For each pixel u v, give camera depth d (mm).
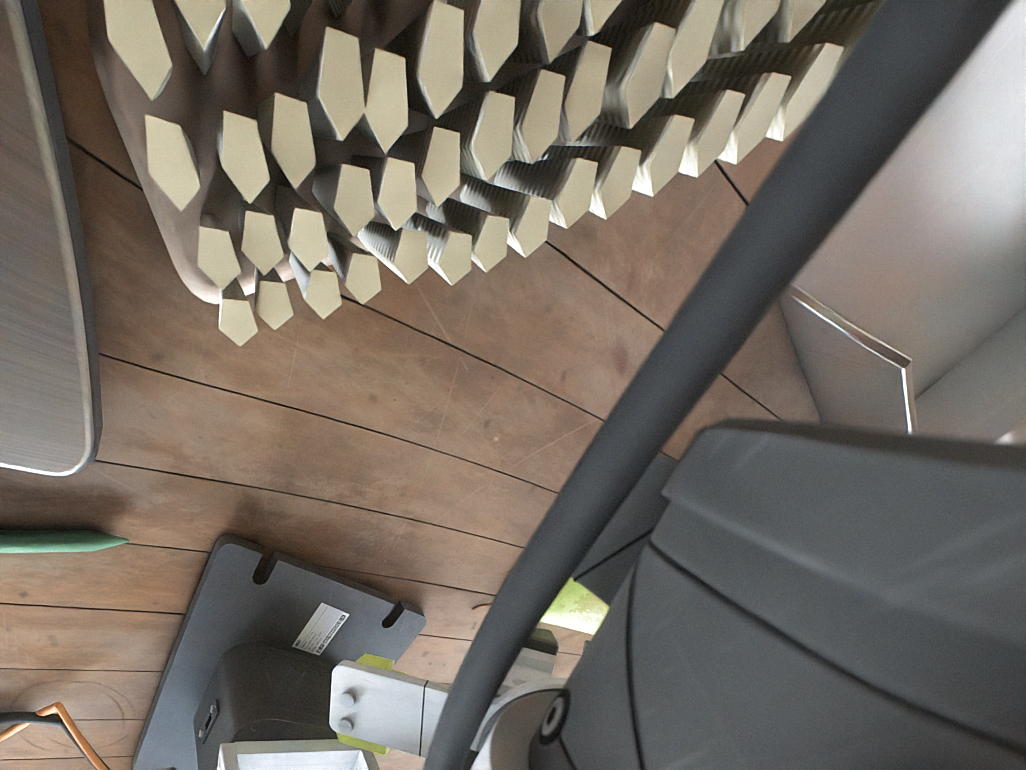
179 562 217
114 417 162
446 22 89
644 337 196
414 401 191
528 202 109
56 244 99
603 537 66
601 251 168
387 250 114
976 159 189
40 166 92
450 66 92
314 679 269
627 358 201
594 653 57
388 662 188
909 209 192
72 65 113
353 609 262
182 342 152
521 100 102
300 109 90
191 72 108
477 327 175
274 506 211
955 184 193
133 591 220
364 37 111
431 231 116
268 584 232
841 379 217
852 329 191
